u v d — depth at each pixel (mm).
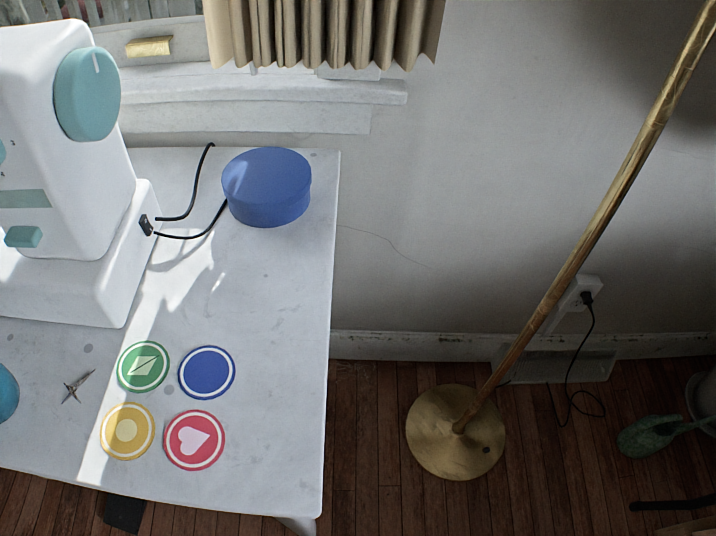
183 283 479
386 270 961
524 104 636
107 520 879
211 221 542
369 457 1080
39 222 333
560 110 640
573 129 666
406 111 654
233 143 698
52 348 410
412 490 1031
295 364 427
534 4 510
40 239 337
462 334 1169
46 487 922
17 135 260
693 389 1221
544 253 912
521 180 757
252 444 373
